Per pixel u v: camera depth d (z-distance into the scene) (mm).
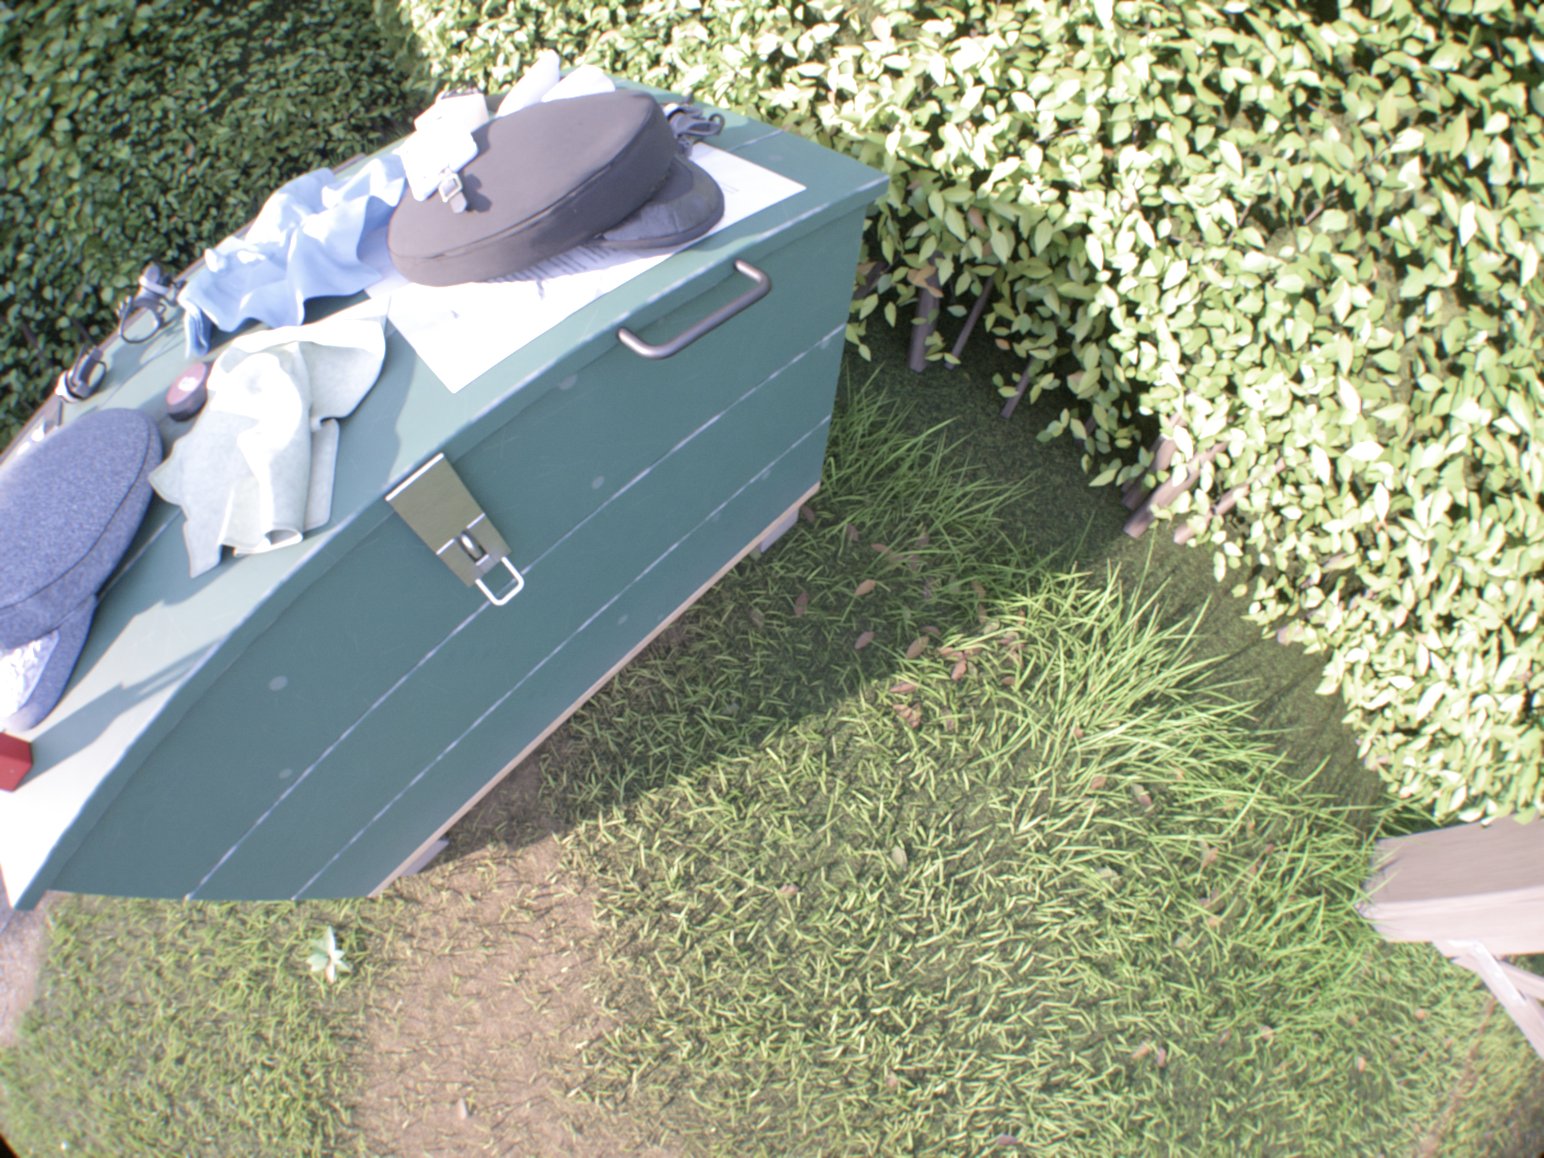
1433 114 265
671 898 672
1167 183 525
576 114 303
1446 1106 379
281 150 1396
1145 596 893
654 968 628
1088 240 614
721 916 665
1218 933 639
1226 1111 498
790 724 783
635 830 709
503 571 423
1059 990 606
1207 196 450
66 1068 324
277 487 245
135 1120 336
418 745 468
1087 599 886
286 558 253
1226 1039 558
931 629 848
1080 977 624
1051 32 429
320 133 1404
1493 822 440
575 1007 596
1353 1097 449
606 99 312
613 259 361
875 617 858
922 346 1039
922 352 1048
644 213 340
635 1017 596
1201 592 901
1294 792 735
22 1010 332
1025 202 634
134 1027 430
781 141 454
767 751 765
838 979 632
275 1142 408
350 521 267
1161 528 957
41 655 185
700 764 753
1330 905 639
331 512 267
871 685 812
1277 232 480
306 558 255
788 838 704
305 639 295
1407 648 504
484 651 467
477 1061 544
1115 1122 517
